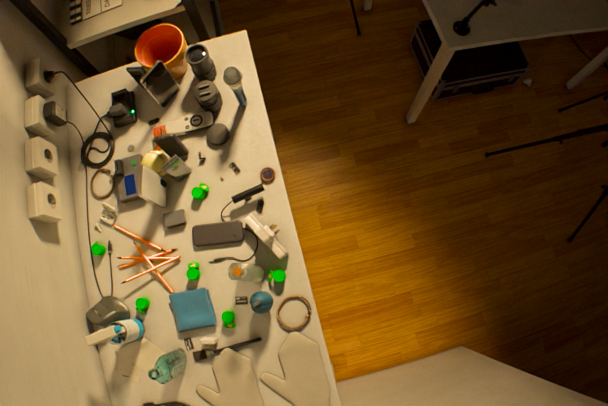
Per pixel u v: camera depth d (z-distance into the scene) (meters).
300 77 2.096
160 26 1.027
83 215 1.051
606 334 1.755
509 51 1.882
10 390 0.605
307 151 2.009
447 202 1.934
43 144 0.885
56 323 0.831
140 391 0.949
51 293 0.847
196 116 1.075
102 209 1.053
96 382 0.913
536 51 2.100
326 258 1.898
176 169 0.989
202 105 1.053
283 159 2.005
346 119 2.038
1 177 0.756
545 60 2.086
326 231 1.925
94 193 1.058
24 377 0.659
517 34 1.295
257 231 0.942
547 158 1.963
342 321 1.835
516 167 1.959
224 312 0.960
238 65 1.128
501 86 2.040
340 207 1.946
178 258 1.006
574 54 2.093
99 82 1.137
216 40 1.149
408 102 2.048
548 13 1.314
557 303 1.806
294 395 0.932
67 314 0.887
